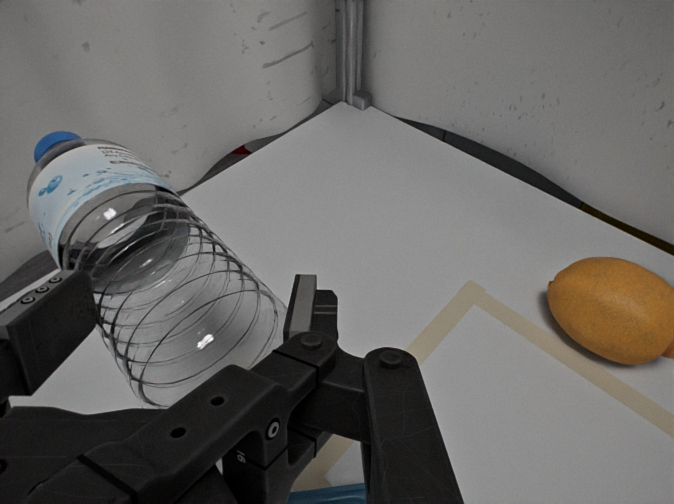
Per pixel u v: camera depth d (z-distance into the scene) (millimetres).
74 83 392
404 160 536
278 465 95
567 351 373
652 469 315
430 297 411
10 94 350
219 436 76
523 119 494
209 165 533
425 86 547
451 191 500
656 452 322
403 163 533
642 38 366
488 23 459
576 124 448
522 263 433
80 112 406
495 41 465
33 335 126
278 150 555
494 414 342
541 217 471
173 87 443
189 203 499
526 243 449
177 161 487
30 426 86
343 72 587
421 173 521
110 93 416
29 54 349
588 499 304
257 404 84
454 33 489
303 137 571
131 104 428
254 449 90
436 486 73
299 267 437
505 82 484
